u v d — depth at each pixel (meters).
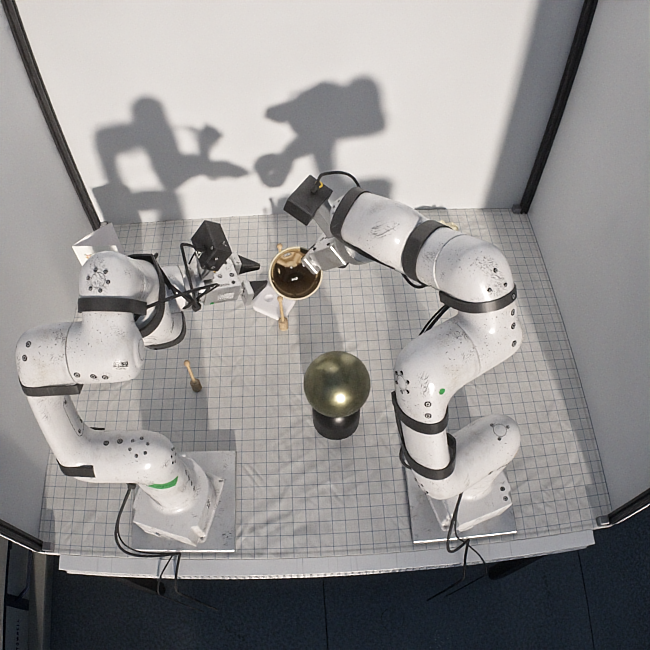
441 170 1.305
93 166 1.229
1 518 0.851
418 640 1.565
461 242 0.656
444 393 0.653
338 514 1.013
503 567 1.523
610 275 1.003
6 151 0.922
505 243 1.357
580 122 1.060
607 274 1.014
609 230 0.993
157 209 1.367
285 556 0.972
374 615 1.611
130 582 1.361
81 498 1.023
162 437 0.803
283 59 1.037
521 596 1.625
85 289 0.655
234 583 1.666
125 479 0.780
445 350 0.648
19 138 0.970
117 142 1.178
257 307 1.241
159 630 1.577
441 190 1.362
